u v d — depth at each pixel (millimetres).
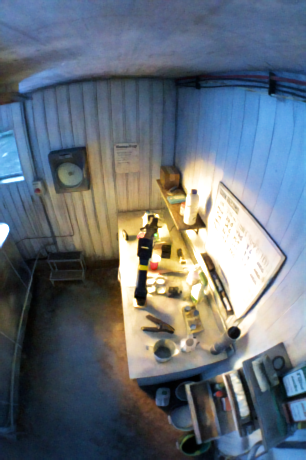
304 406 153
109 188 1938
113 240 2345
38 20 147
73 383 1296
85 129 1562
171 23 229
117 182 1911
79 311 2025
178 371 818
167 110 1548
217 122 921
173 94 1463
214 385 711
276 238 584
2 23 106
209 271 1097
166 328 1058
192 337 917
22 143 1524
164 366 851
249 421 352
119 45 394
